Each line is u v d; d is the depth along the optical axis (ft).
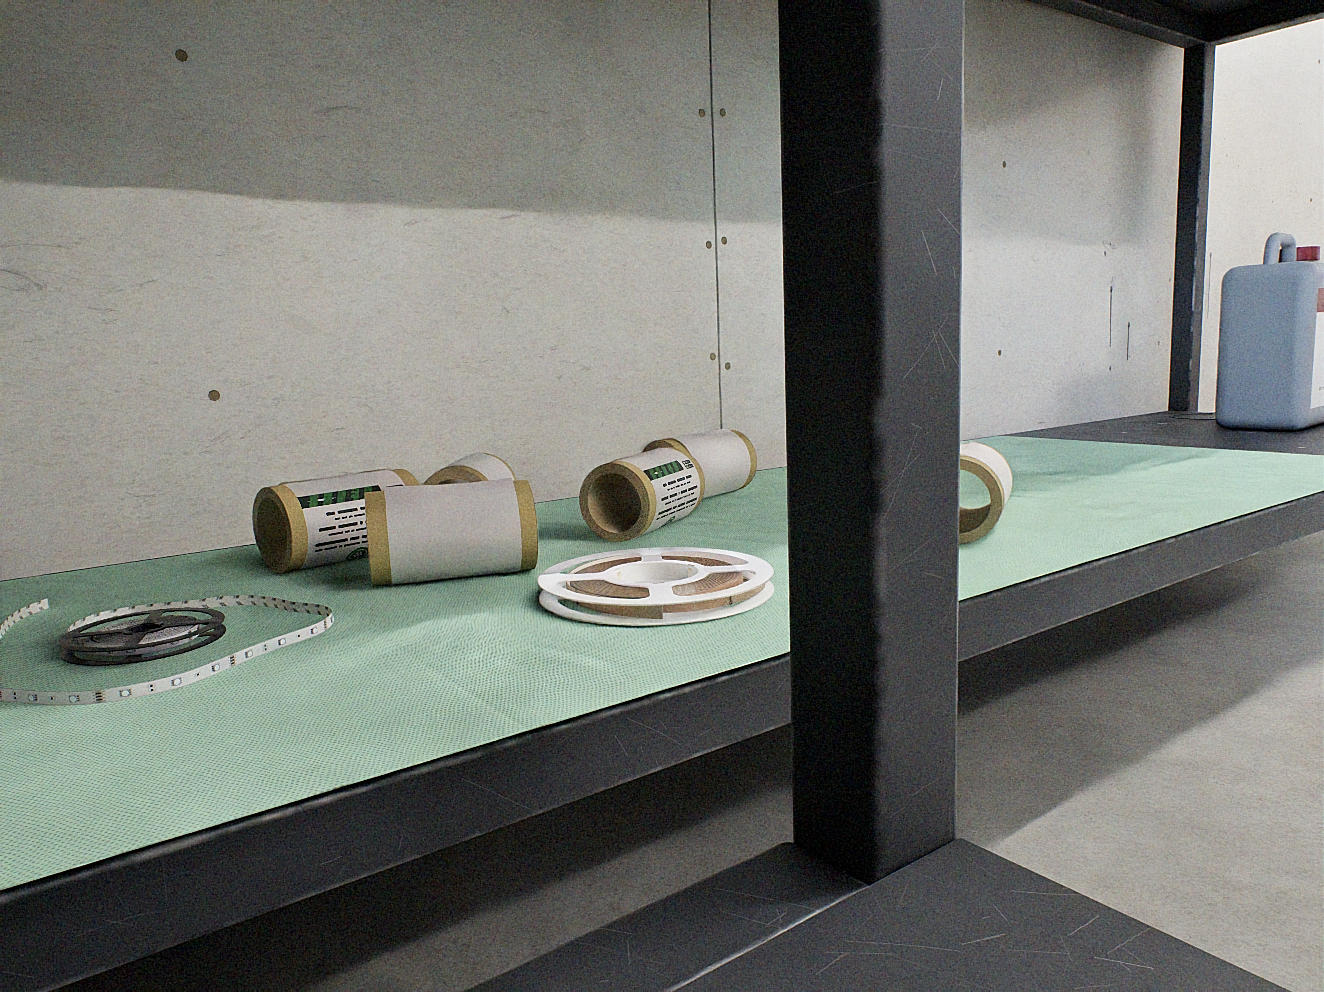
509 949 2.015
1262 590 4.477
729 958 0.850
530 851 2.405
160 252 2.711
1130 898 2.109
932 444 0.930
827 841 1.007
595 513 2.627
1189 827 2.397
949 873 0.951
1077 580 2.197
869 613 0.919
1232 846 2.303
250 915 1.155
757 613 1.870
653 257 3.718
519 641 1.750
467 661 1.649
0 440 2.534
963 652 1.963
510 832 2.503
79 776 1.247
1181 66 5.922
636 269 3.677
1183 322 5.815
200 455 2.828
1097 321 5.652
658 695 1.500
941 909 0.892
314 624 1.829
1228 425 4.747
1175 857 2.265
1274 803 2.500
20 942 1.013
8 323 2.518
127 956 1.077
